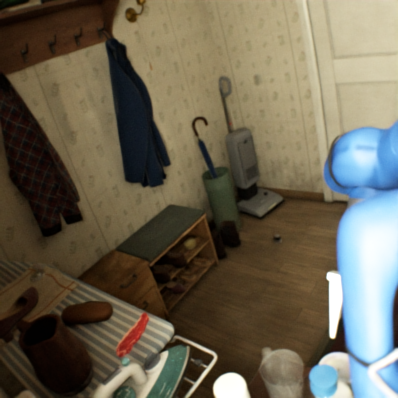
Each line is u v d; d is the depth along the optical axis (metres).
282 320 1.877
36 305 1.098
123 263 1.949
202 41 2.594
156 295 2.004
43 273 1.246
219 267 2.425
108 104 2.015
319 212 2.690
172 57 2.373
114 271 1.901
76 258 1.938
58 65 1.747
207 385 1.633
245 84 2.733
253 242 2.577
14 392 1.663
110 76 1.928
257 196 2.990
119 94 1.928
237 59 2.664
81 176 1.923
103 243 2.075
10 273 1.320
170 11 2.314
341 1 2.024
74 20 1.764
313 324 1.794
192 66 2.535
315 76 2.353
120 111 1.959
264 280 2.196
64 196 1.733
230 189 2.628
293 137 2.710
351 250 0.317
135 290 1.877
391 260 0.298
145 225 2.261
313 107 2.489
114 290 1.754
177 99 2.449
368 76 2.148
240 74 2.715
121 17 2.015
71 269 1.917
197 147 2.659
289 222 2.680
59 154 1.807
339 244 0.339
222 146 2.899
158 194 2.391
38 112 1.693
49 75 1.715
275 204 2.888
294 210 2.807
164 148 2.161
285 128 2.714
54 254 1.829
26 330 0.743
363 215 0.316
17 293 1.184
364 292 0.310
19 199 1.658
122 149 2.035
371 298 0.307
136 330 0.891
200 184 2.724
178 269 2.147
